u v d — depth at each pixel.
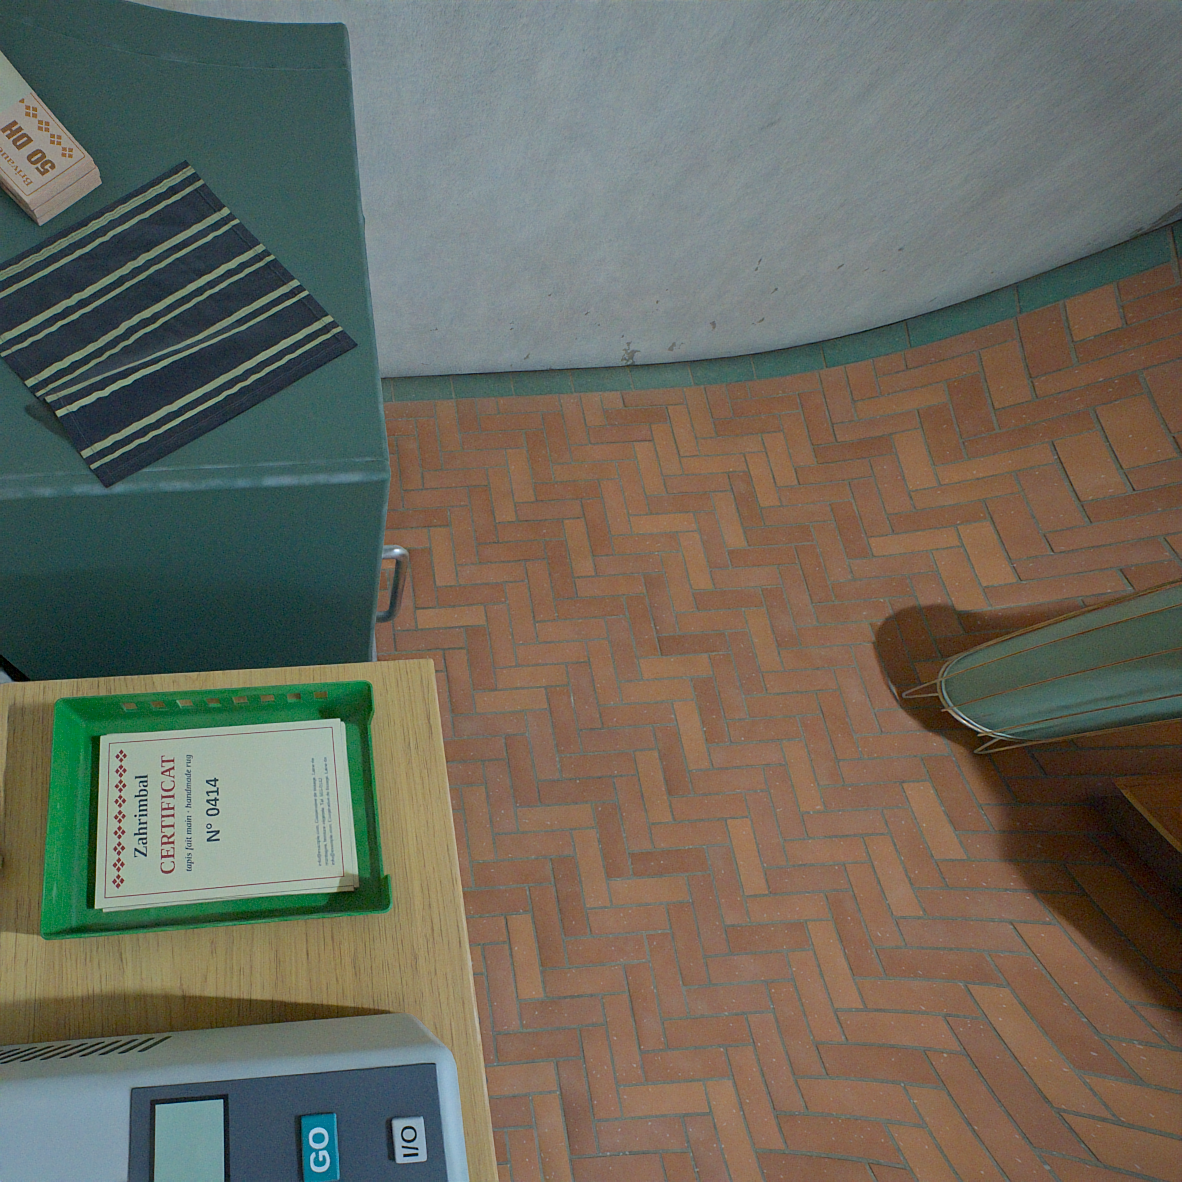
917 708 1.486
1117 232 1.776
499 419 1.709
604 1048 1.264
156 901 0.543
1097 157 1.625
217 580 0.647
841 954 1.324
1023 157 1.570
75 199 0.596
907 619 1.550
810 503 1.646
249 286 0.576
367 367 0.553
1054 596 1.563
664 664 1.508
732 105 1.332
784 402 1.734
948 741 1.463
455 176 1.322
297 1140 0.332
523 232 1.424
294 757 0.582
